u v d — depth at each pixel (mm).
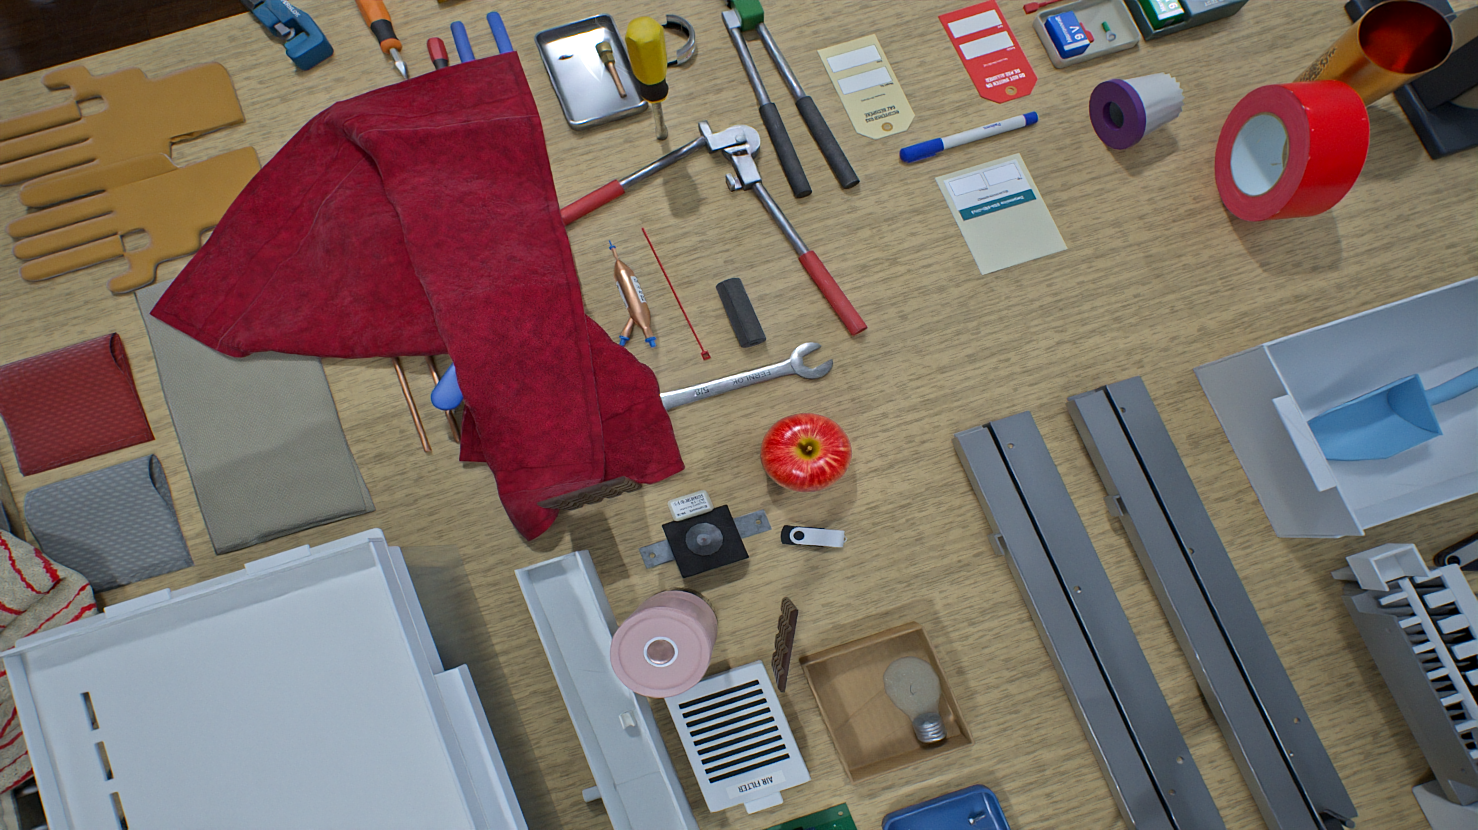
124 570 752
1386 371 774
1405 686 677
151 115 816
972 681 739
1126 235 799
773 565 755
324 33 836
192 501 767
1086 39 806
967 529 759
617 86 814
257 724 572
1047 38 815
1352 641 742
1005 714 735
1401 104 814
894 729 731
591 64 824
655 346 786
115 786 568
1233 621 743
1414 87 802
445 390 734
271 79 829
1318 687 737
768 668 742
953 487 765
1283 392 673
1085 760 729
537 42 813
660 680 557
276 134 820
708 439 773
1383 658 689
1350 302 788
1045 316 788
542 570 724
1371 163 809
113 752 572
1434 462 761
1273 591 749
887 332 786
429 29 835
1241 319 786
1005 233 799
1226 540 756
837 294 775
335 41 834
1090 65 826
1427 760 688
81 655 582
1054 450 769
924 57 828
